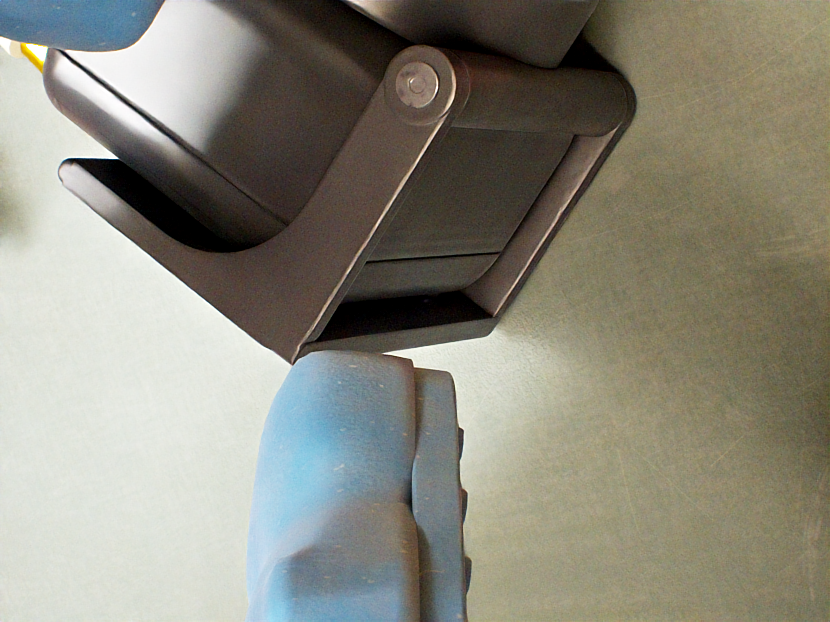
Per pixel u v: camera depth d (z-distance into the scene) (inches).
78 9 8.84
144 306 13.58
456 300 12.38
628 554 12.49
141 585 13.71
